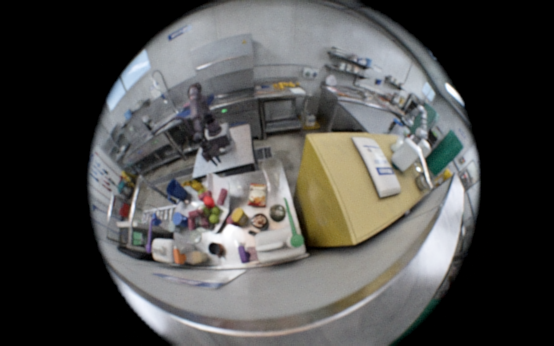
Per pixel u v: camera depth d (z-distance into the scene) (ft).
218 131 2.543
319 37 3.194
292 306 0.340
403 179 1.255
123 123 2.510
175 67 2.625
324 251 1.703
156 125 4.606
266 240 1.341
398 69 3.850
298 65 4.974
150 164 5.758
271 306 0.363
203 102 1.652
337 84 6.257
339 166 1.308
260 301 0.425
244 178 2.657
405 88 5.391
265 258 1.232
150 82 2.241
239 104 4.757
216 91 5.150
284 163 6.438
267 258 1.233
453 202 0.321
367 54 3.678
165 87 3.268
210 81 4.537
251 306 0.368
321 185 1.441
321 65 5.004
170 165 6.438
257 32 2.702
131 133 3.724
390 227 1.140
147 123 1.219
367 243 1.031
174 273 0.792
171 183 2.068
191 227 1.888
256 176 2.687
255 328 0.177
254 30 2.548
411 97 5.777
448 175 2.883
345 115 6.527
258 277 0.961
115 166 3.130
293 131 7.863
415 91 5.202
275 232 1.406
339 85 6.327
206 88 4.814
